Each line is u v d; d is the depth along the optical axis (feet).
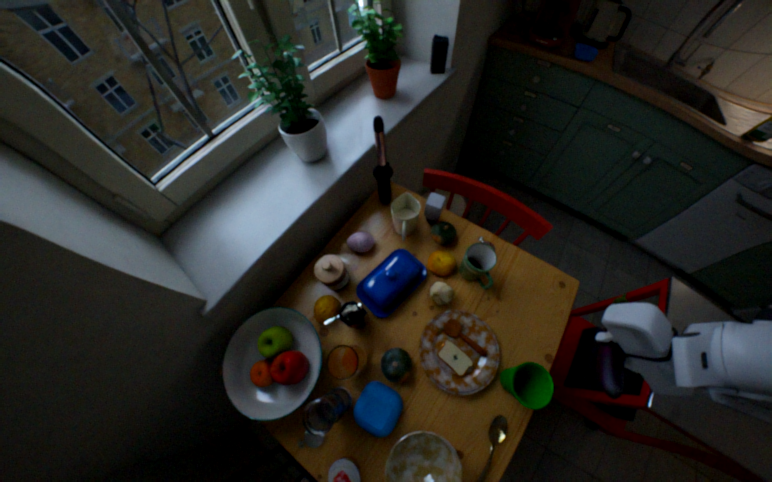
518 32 3.253
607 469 2.741
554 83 3.209
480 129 4.647
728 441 1.161
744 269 2.841
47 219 0.694
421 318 1.832
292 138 1.713
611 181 3.717
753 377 0.526
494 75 3.674
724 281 3.244
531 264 1.987
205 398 1.927
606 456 2.838
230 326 1.780
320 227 2.177
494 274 1.967
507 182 5.441
